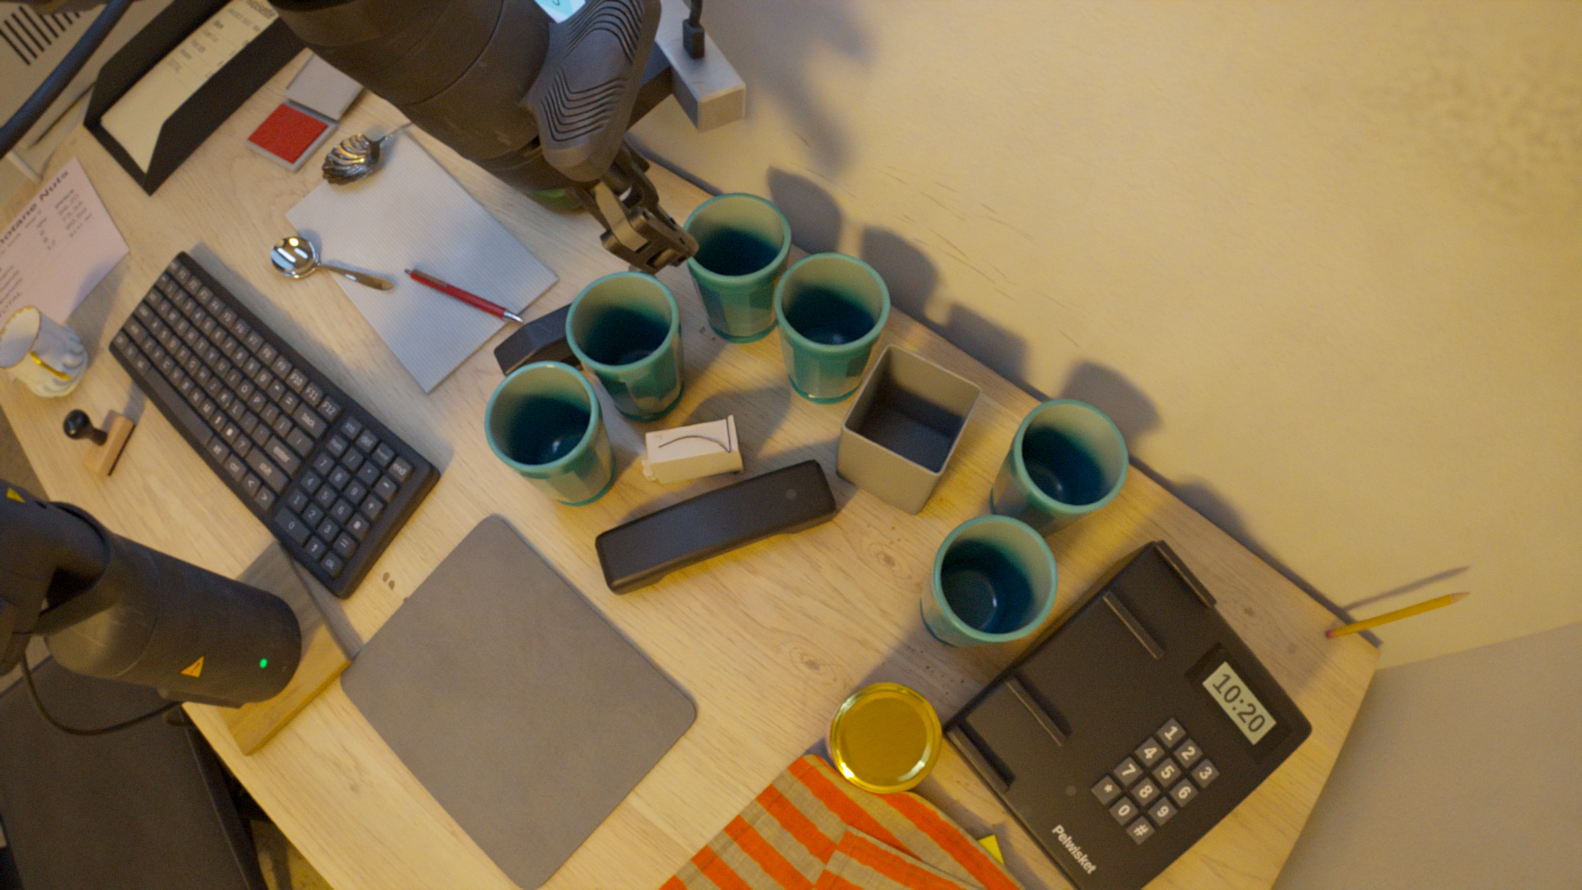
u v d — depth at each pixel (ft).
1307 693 1.802
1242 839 1.680
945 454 2.035
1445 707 1.577
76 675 2.688
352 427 2.019
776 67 1.764
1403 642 1.808
